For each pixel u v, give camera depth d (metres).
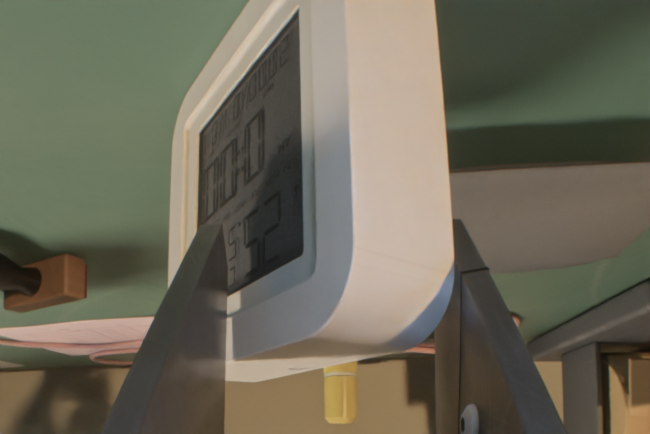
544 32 0.106
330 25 0.075
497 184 0.149
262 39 0.098
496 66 0.119
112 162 0.168
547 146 0.154
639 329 0.318
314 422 0.660
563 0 0.096
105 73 0.123
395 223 0.076
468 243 0.086
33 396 0.709
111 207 0.203
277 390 0.667
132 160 0.168
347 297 0.074
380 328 0.082
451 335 0.086
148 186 0.187
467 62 0.119
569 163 0.147
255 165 0.104
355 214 0.072
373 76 0.074
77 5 0.100
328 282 0.077
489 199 0.153
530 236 0.163
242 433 0.671
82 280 0.258
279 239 0.095
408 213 0.077
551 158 0.161
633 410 0.338
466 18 0.104
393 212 0.075
